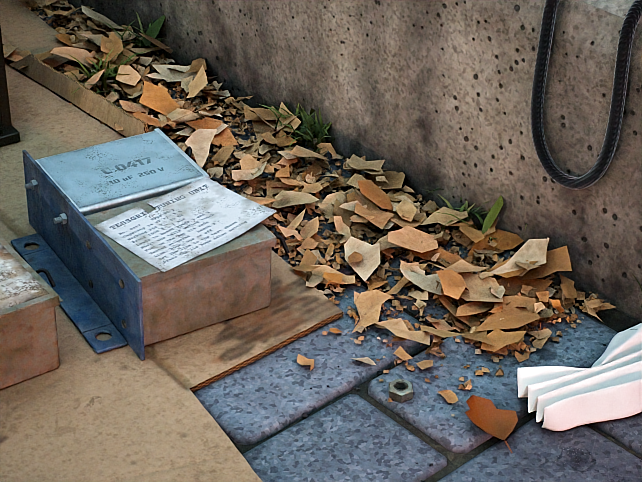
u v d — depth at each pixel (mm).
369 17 1210
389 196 1212
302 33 1288
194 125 1315
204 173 1123
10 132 1288
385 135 1247
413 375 1021
